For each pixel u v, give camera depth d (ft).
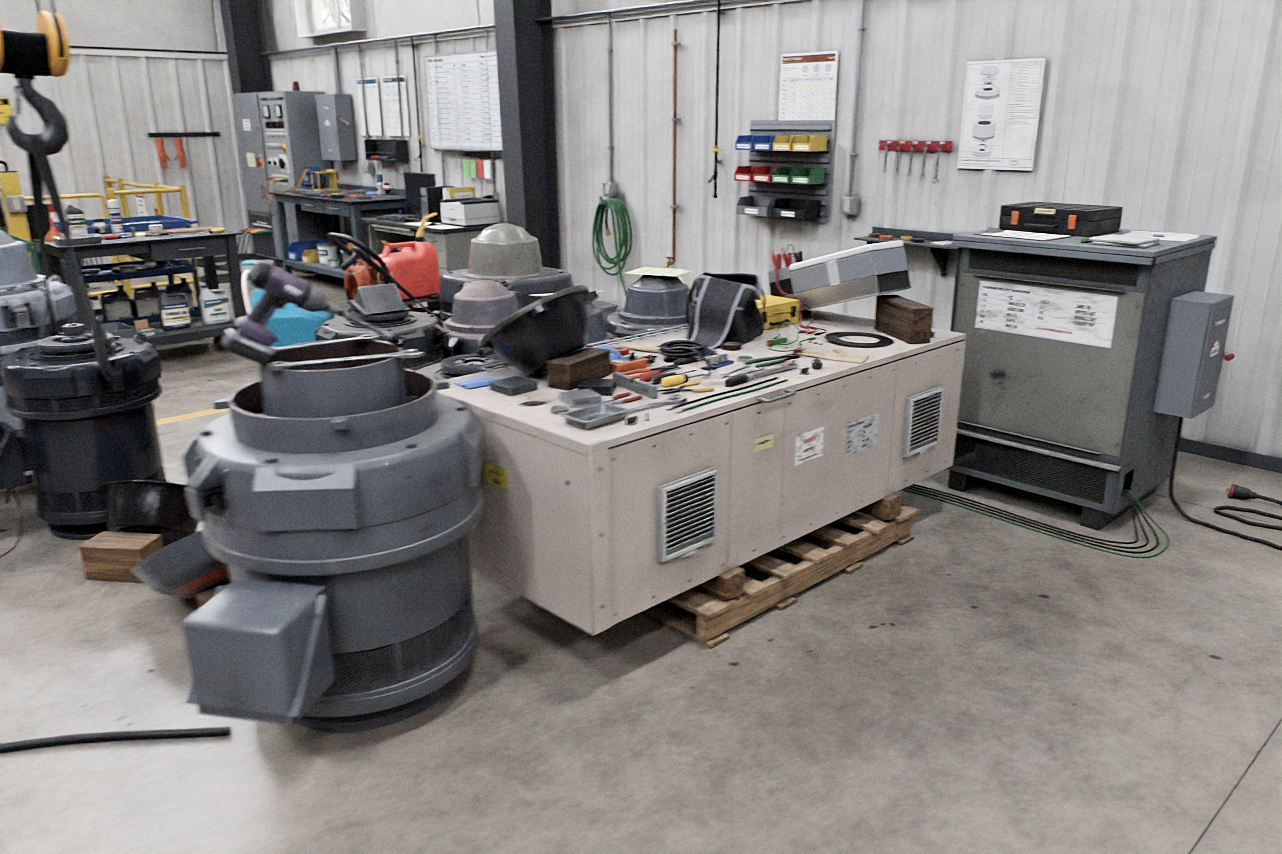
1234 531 12.685
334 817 7.624
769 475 10.317
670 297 15.465
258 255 38.598
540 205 26.192
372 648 8.228
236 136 37.430
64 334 12.497
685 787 7.947
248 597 7.599
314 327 18.391
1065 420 12.818
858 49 18.494
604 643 10.143
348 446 7.854
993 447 14.652
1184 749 8.393
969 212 17.733
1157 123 15.164
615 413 8.959
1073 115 16.045
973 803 7.744
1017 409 13.275
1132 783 7.967
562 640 10.206
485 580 11.549
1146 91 15.179
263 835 7.435
